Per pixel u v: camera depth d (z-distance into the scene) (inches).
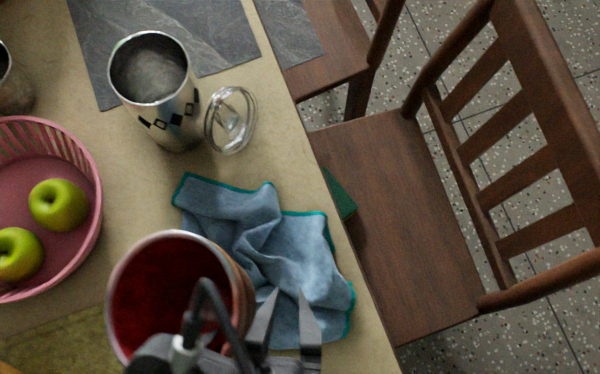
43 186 28.73
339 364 28.71
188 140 30.20
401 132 45.05
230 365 10.10
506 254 36.13
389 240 42.73
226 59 33.26
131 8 34.18
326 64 46.66
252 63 33.23
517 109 31.81
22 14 34.14
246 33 33.71
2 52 30.35
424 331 40.95
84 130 32.13
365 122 45.29
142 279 17.38
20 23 33.97
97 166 31.56
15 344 28.85
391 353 28.85
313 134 45.03
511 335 57.60
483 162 62.54
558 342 57.40
